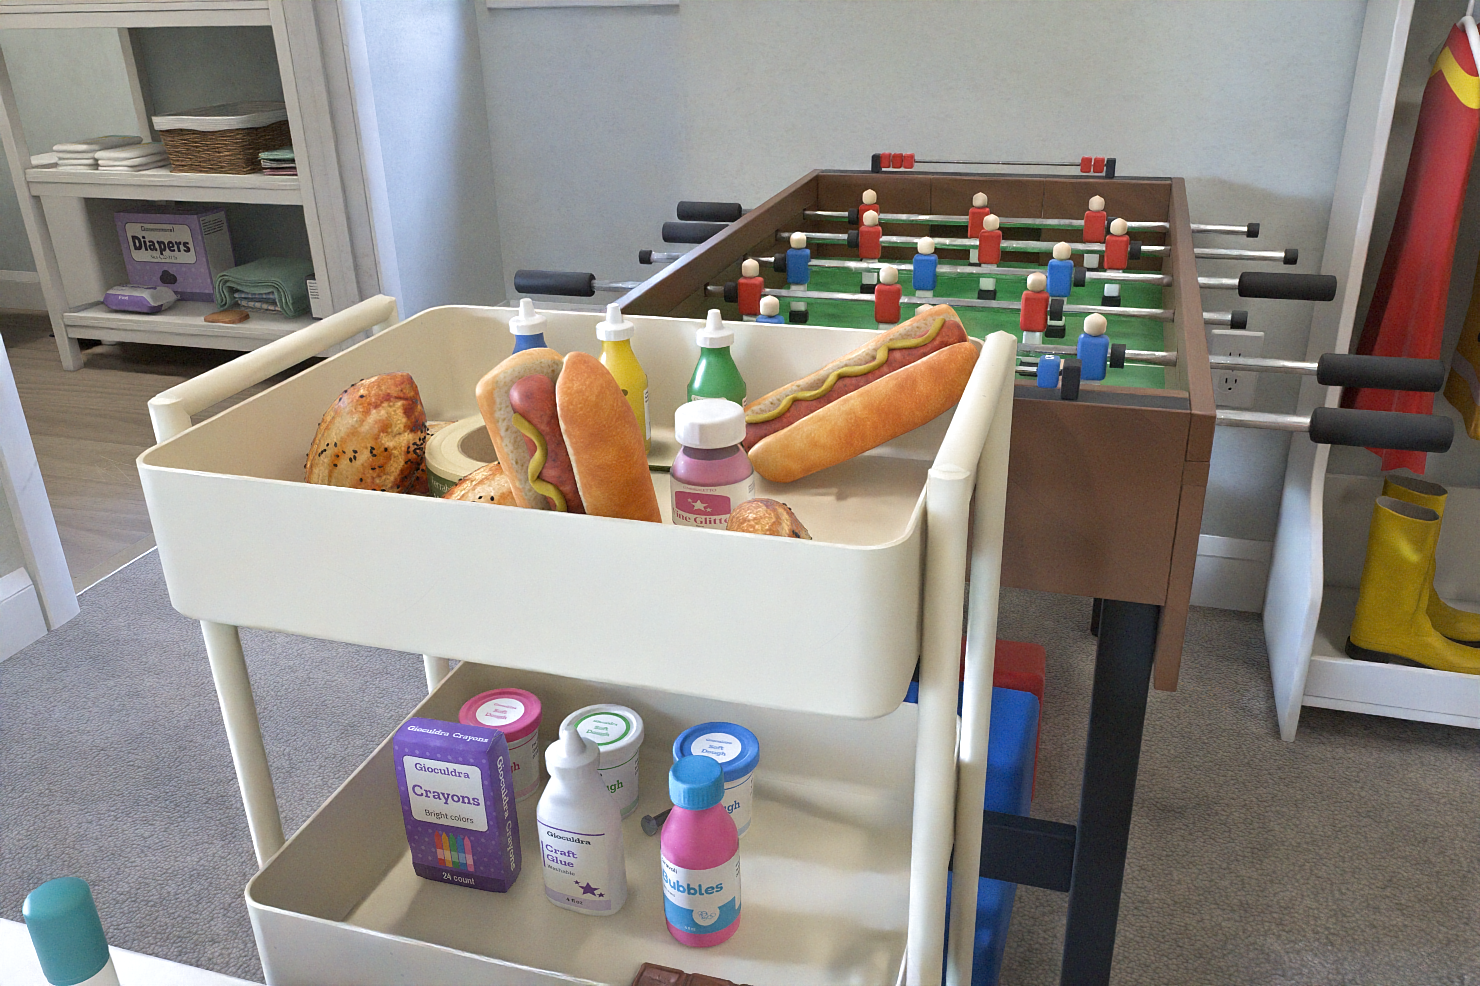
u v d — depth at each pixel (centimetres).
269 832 72.4
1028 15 162.7
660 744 93.4
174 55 324.5
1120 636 89.9
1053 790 147.4
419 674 175.4
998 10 163.6
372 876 82.1
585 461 49.8
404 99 269.5
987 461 70.3
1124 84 162.6
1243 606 185.5
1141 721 92.3
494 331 83.1
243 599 59.0
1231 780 148.3
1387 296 148.2
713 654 51.8
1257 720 159.6
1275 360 99.9
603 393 49.1
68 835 144.6
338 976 68.8
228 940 128.3
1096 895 100.0
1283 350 170.1
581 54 290.9
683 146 292.4
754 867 82.1
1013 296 149.8
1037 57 164.5
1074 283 128.6
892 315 121.7
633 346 80.3
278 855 72.5
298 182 271.8
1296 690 152.1
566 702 94.6
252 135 283.9
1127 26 159.7
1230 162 162.5
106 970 50.8
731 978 73.2
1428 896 129.5
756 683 51.7
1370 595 155.9
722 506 64.3
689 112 181.9
